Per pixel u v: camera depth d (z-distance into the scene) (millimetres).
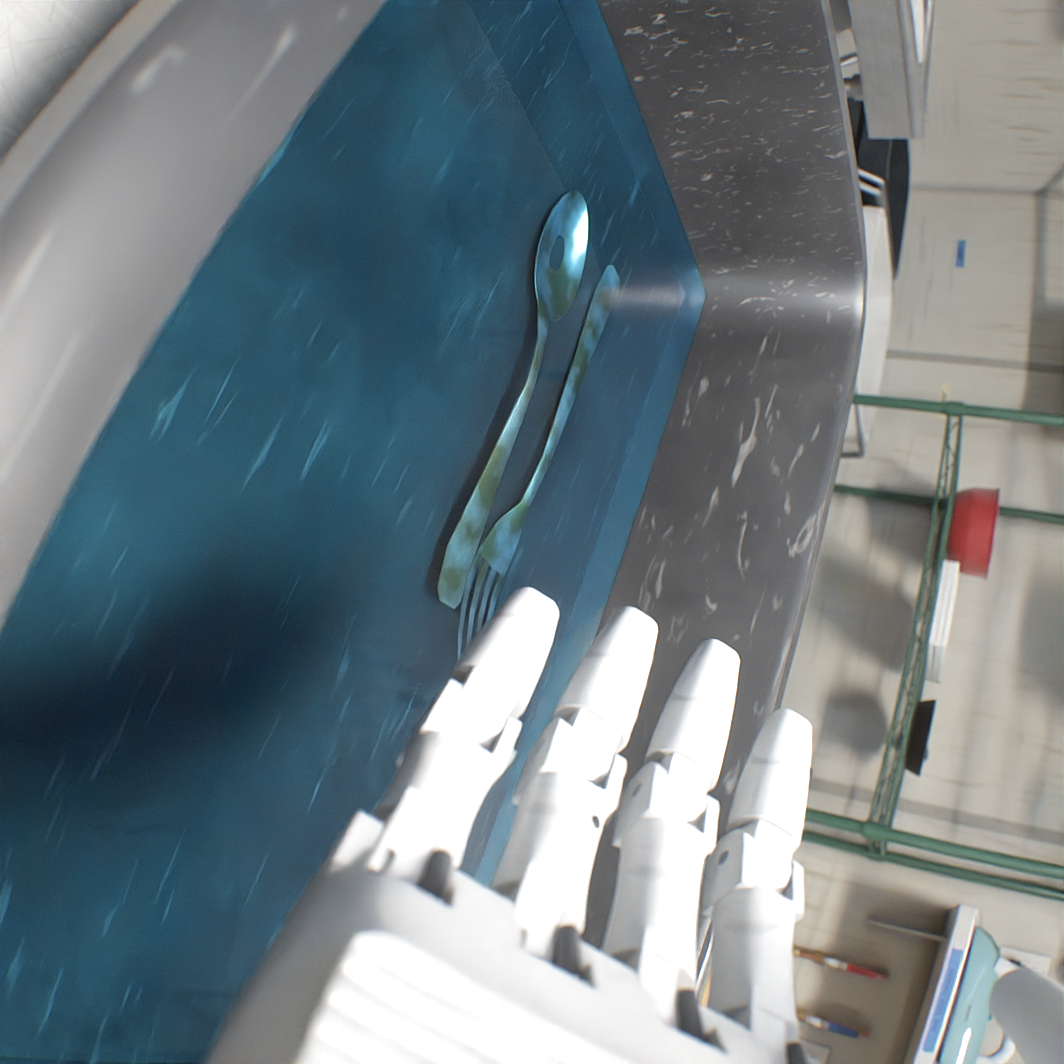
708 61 347
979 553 1643
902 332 2258
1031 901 1503
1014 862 1198
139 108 74
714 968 122
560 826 122
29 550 73
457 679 143
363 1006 61
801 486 422
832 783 1799
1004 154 2207
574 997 85
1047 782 1600
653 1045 83
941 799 1684
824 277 452
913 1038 1413
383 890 86
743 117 372
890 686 1846
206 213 84
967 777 1681
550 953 100
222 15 80
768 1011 110
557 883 111
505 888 111
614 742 145
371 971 65
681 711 157
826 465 424
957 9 1855
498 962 83
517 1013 71
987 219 2310
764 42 332
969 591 1865
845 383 442
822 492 419
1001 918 1514
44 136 73
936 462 2045
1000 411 1565
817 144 376
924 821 1678
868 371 2132
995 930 1508
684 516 431
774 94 356
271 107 89
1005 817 1606
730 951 122
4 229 67
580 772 138
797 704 1919
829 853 1731
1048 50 1835
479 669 139
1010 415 1554
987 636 1800
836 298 454
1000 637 1786
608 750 143
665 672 399
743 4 317
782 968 119
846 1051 1514
